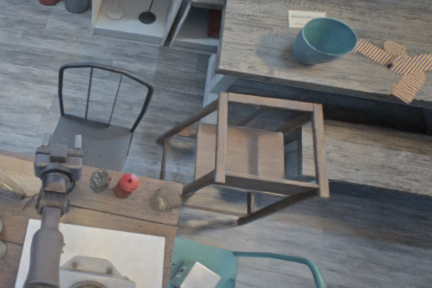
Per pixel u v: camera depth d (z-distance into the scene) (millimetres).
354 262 1603
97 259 869
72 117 1416
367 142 1351
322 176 1035
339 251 1622
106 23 2036
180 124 1504
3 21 2181
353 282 1571
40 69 2039
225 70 1157
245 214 1540
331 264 1601
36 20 2179
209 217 1693
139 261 908
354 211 1691
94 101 1951
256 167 1274
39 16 2191
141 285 886
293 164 1614
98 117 1912
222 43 1190
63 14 2194
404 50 1157
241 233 1662
